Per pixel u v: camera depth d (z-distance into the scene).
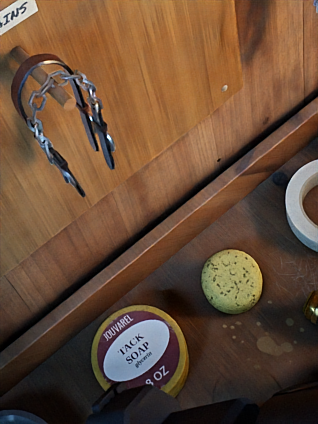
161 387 0.852
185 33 0.728
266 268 0.940
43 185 0.734
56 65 0.645
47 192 0.745
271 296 0.921
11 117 0.650
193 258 0.966
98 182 0.789
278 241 0.956
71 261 0.893
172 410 0.389
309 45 0.929
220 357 0.894
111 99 0.719
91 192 0.792
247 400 0.371
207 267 0.921
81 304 0.901
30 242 0.778
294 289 0.920
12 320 0.890
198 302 0.934
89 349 0.929
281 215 0.974
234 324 0.911
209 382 0.881
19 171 0.700
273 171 1.003
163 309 0.938
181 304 0.937
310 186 0.979
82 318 0.923
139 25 0.680
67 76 0.566
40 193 0.739
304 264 0.934
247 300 0.894
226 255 0.923
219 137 0.930
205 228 0.981
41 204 0.751
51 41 0.625
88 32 0.645
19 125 0.662
